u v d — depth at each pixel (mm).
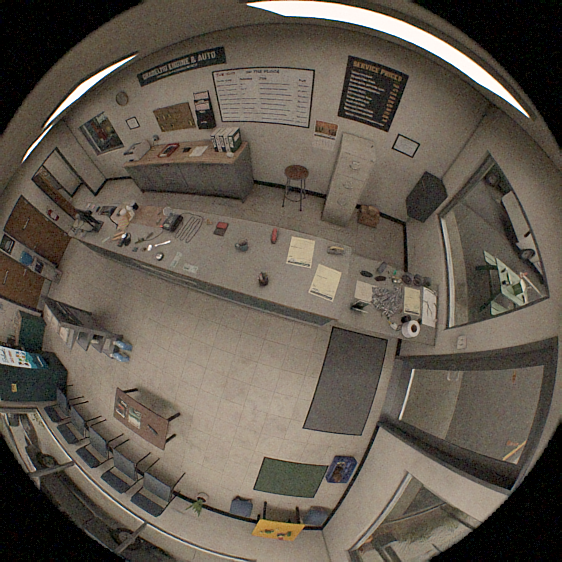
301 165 2541
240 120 1968
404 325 1567
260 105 1702
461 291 2516
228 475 1725
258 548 747
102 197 3402
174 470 1681
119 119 1771
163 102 1625
